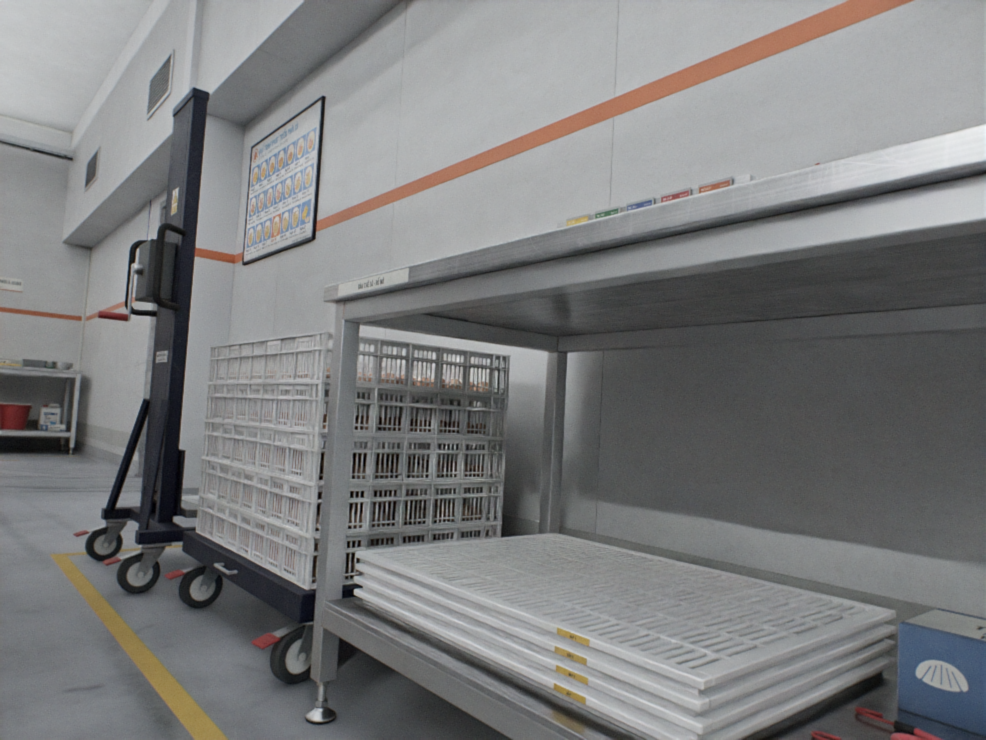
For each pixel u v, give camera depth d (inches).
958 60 49.79
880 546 51.11
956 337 48.46
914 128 51.68
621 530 69.63
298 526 63.34
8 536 116.92
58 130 305.69
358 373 68.22
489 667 41.65
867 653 42.06
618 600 44.00
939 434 48.77
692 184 66.49
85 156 274.75
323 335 62.37
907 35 52.60
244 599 86.79
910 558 49.53
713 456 62.34
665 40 70.46
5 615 75.62
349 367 55.85
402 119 109.74
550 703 36.83
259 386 73.02
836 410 54.36
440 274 44.12
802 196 26.08
